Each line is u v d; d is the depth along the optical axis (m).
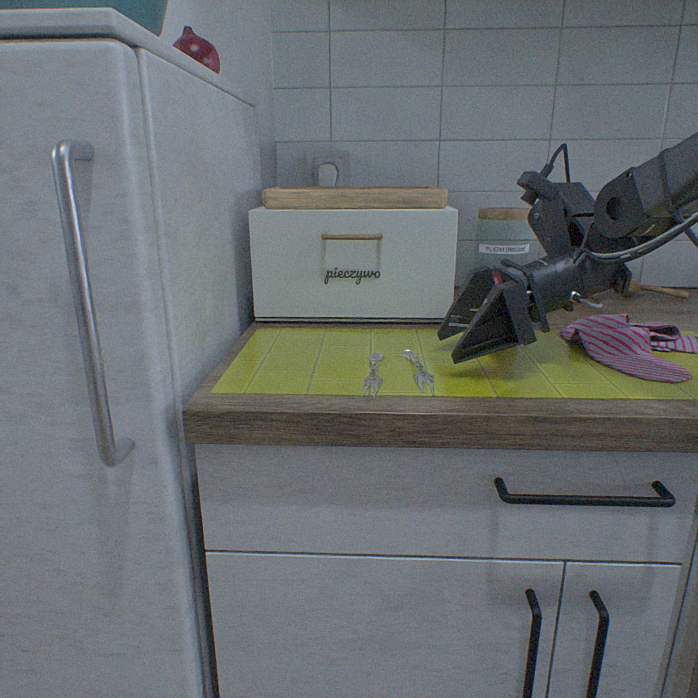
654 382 0.605
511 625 0.631
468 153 1.032
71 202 0.444
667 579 0.602
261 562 0.620
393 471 0.577
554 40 0.968
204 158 0.677
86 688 0.668
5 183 0.487
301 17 0.975
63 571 0.615
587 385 0.598
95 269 0.507
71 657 0.653
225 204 0.775
